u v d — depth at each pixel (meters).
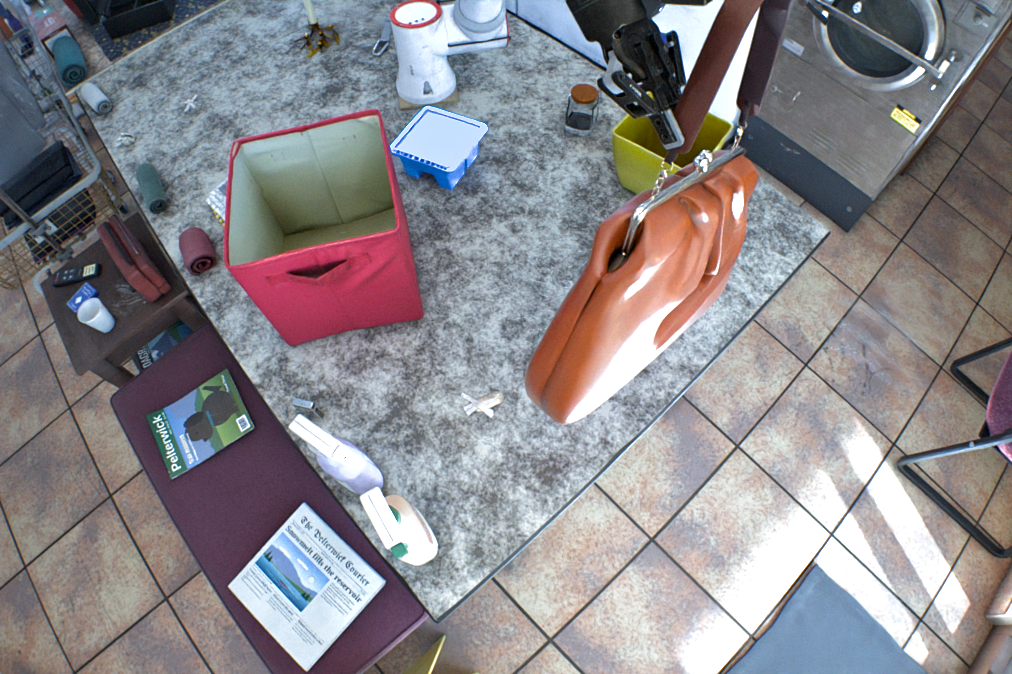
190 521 1.320
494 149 1.262
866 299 2.130
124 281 1.508
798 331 2.062
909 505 1.742
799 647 1.542
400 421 0.969
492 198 1.195
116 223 1.429
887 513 1.733
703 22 2.086
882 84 1.676
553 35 2.817
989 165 2.528
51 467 1.788
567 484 0.920
